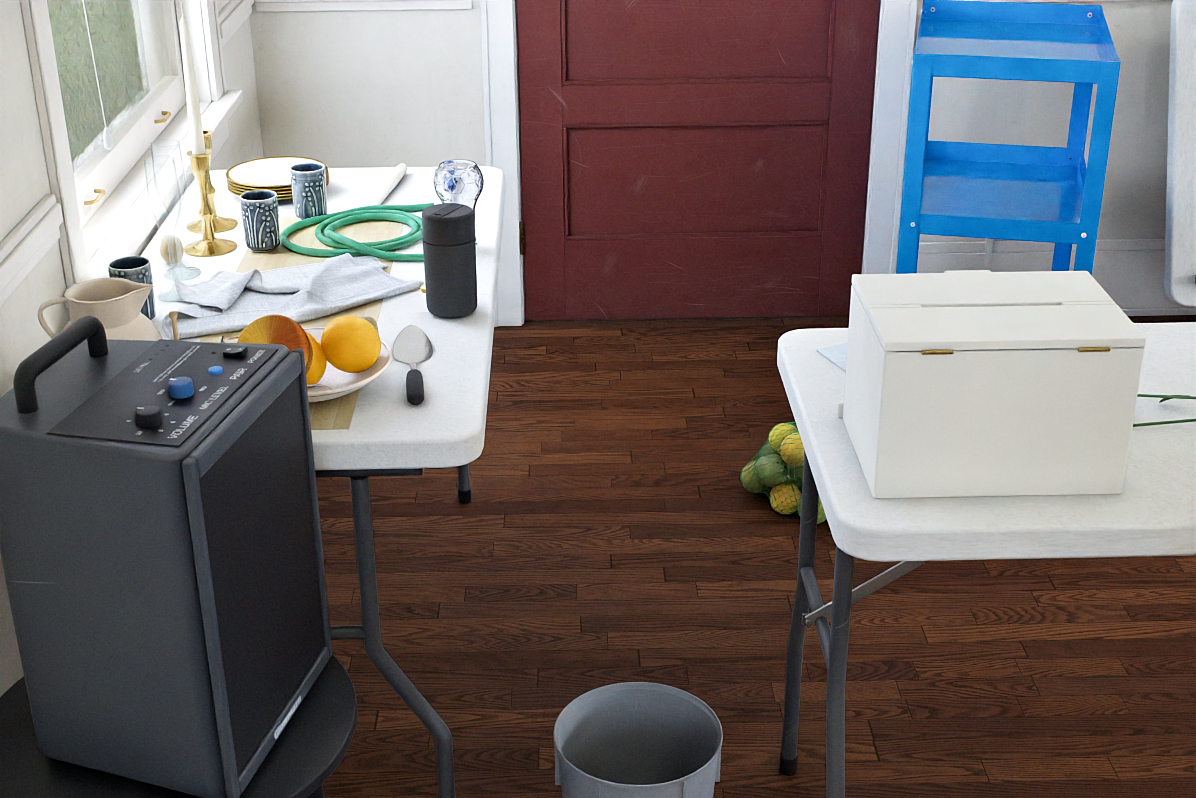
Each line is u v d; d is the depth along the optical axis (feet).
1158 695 9.011
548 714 8.893
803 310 14.163
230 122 12.101
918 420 5.995
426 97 13.241
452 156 13.465
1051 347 5.878
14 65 7.313
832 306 14.152
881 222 13.767
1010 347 5.874
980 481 6.115
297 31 12.979
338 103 13.245
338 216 9.188
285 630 5.997
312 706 6.252
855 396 6.472
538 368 13.253
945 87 13.314
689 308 14.127
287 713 6.055
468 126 13.357
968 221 11.270
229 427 5.319
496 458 11.760
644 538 10.670
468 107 13.287
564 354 13.516
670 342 13.736
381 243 8.770
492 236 8.979
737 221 13.841
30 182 7.506
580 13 13.032
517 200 13.600
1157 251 13.951
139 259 7.813
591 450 11.867
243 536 5.540
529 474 11.524
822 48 13.206
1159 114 13.461
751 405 12.562
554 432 12.149
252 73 13.006
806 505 7.489
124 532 5.271
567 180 13.607
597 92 13.267
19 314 7.322
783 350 7.475
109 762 5.779
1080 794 8.232
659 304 14.104
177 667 5.447
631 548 10.551
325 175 9.191
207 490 5.223
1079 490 6.143
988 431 6.023
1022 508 6.058
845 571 6.582
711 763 7.123
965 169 12.819
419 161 13.477
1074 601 9.916
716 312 14.151
